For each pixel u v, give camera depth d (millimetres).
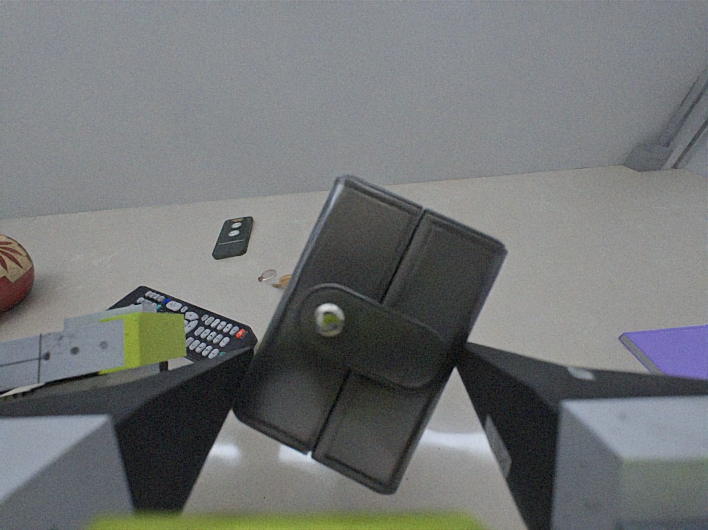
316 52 386
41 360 97
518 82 414
